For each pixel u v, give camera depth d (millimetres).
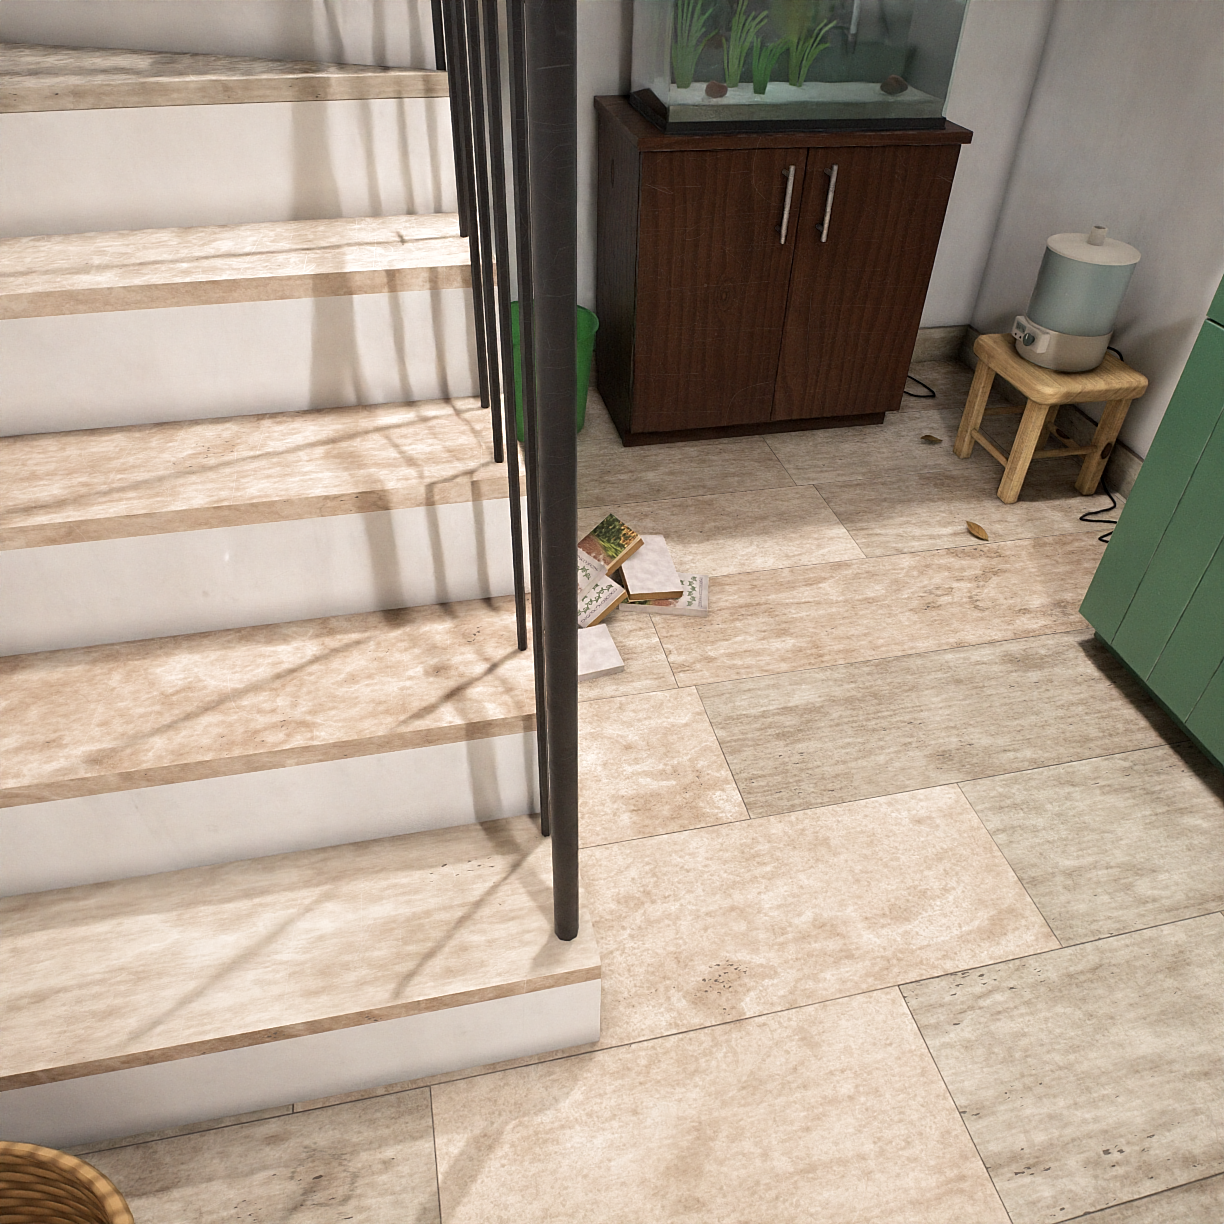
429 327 1212
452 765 1096
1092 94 2103
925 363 2713
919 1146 1053
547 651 773
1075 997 1198
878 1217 996
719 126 1798
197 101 1180
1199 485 1397
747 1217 994
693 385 2143
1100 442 2083
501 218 821
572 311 584
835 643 1733
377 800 1105
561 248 555
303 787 1064
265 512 1080
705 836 1386
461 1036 1059
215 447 1163
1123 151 2038
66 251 1188
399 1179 1015
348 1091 1085
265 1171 1017
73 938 1032
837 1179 1025
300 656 1135
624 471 2195
